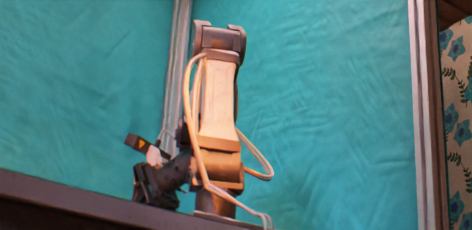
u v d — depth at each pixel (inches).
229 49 53.94
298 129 69.93
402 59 63.86
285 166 69.41
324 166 65.93
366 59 66.75
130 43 83.70
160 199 60.85
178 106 84.00
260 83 76.06
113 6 83.66
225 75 51.86
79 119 76.03
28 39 74.43
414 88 59.35
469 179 85.14
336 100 67.69
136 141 62.68
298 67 72.82
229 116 49.83
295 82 72.34
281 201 68.37
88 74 78.52
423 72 59.25
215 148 47.38
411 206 58.23
